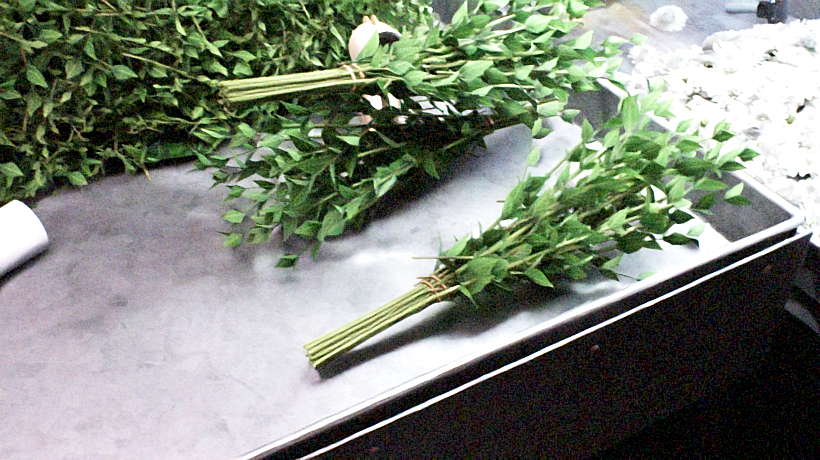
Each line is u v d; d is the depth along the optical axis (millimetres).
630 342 593
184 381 572
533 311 636
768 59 960
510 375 535
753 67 904
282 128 653
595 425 633
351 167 643
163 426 543
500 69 672
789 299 784
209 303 631
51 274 650
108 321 613
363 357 595
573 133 832
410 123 711
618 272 674
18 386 564
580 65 820
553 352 547
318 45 782
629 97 646
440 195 746
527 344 551
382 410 506
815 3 1185
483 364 537
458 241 594
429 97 686
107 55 677
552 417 592
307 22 757
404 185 756
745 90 885
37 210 711
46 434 535
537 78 679
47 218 703
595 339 565
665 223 597
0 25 638
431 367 590
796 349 1276
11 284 640
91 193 731
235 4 728
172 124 738
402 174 711
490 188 757
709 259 601
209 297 636
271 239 691
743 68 907
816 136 823
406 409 519
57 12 660
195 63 726
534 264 593
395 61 632
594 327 560
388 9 845
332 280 656
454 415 526
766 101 865
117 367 580
